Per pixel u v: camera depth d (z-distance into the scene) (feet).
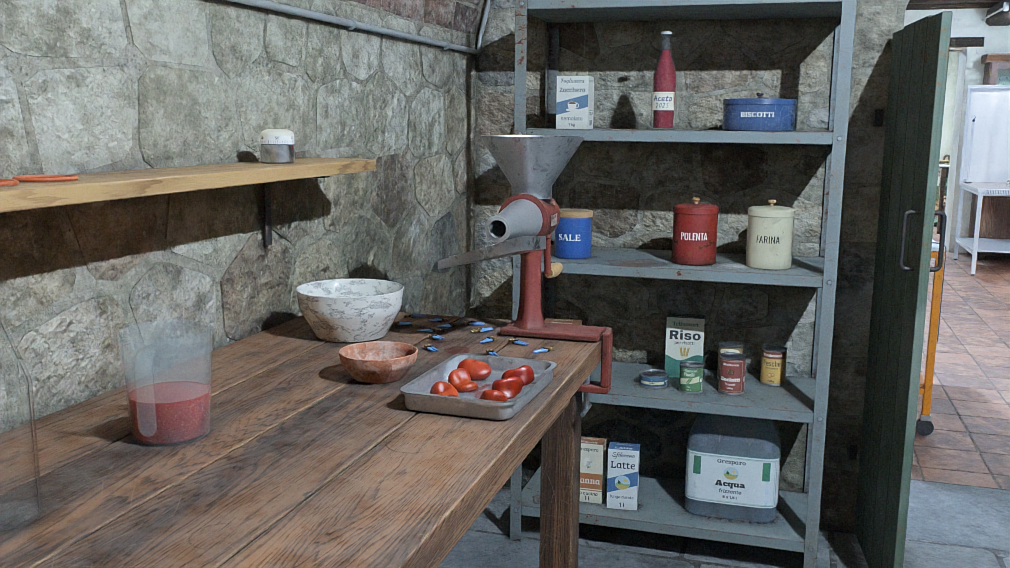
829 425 9.666
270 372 5.196
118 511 3.347
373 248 7.851
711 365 9.899
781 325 9.638
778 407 8.580
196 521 3.271
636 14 8.893
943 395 14.771
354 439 4.123
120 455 3.901
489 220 5.393
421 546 3.126
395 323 6.377
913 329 7.530
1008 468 11.658
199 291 5.568
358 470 3.759
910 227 7.774
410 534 3.184
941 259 7.540
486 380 5.029
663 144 9.665
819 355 8.329
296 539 3.138
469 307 10.372
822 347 8.311
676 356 9.532
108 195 3.989
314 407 4.575
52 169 4.399
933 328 12.570
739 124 8.399
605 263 8.834
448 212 9.562
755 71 9.299
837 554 9.270
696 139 8.335
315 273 6.902
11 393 4.254
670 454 10.208
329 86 6.953
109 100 4.735
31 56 4.250
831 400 9.615
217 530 3.202
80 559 2.983
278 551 3.050
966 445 12.480
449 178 9.502
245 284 6.014
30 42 4.228
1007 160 28.758
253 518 3.300
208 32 5.510
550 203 6.049
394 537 3.160
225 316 5.832
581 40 9.736
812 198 9.345
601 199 9.948
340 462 3.846
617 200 9.901
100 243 4.738
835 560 9.151
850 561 9.121
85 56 4.566
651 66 9.577
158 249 5.189
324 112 6.903
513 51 9.968
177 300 5.368
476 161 10.290
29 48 4.226
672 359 9.546
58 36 4.384
